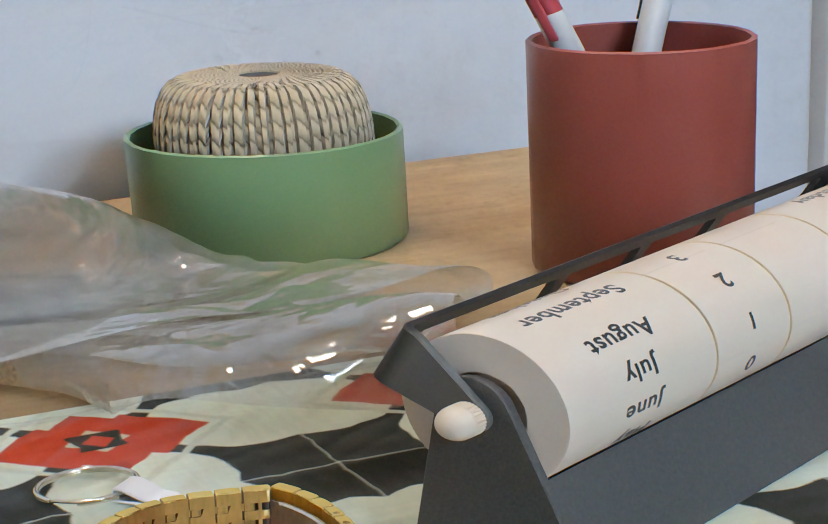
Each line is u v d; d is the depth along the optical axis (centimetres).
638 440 42.2
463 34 83.3
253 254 65.4
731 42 63.6
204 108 65.0
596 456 41.0
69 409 52.3
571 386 39.0
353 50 81.4
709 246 45.7
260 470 47.4
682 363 41.9
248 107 64.7
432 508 41.7
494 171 79.9
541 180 62.5
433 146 84.6
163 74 78.2
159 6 77.2
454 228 70.7
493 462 40.2
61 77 76.5
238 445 49.2
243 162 64.1
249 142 65.0
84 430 50.7
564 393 38.8
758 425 45.4
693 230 61.1
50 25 75.6
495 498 40.5
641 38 63.9
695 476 43.2
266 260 65.4
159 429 50.6
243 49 79.3
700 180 60.5
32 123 76.6
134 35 77.2
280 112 64.8
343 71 67.9
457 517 41.4
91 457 48.7
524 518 40.2
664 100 59.2
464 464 40.7
